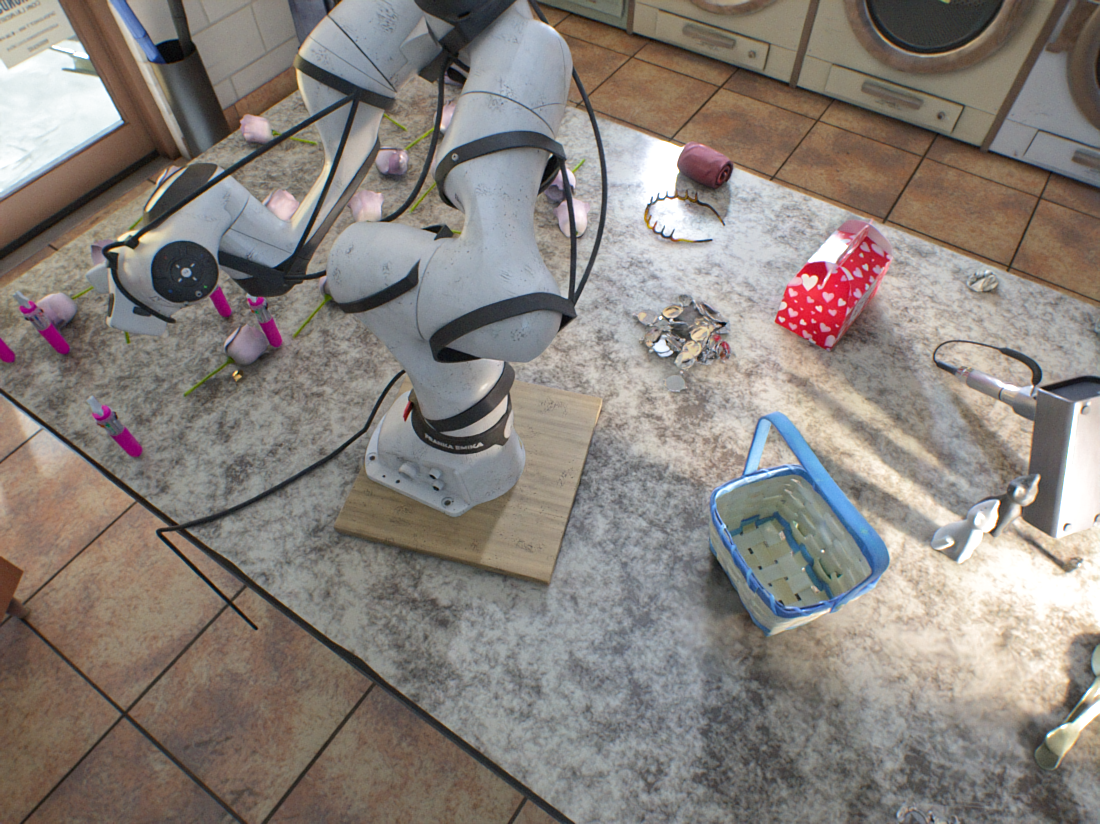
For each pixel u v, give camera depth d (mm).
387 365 1160
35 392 1137
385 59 825
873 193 2771
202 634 1837
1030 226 2660
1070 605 926
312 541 989
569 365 1156
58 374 1157
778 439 1073
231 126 3014
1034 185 2791
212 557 998
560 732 848
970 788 809
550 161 801
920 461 1049
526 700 869
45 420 1107
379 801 1619
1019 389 993
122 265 864
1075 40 2445
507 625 920
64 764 1666
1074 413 874
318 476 1046
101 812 1609
